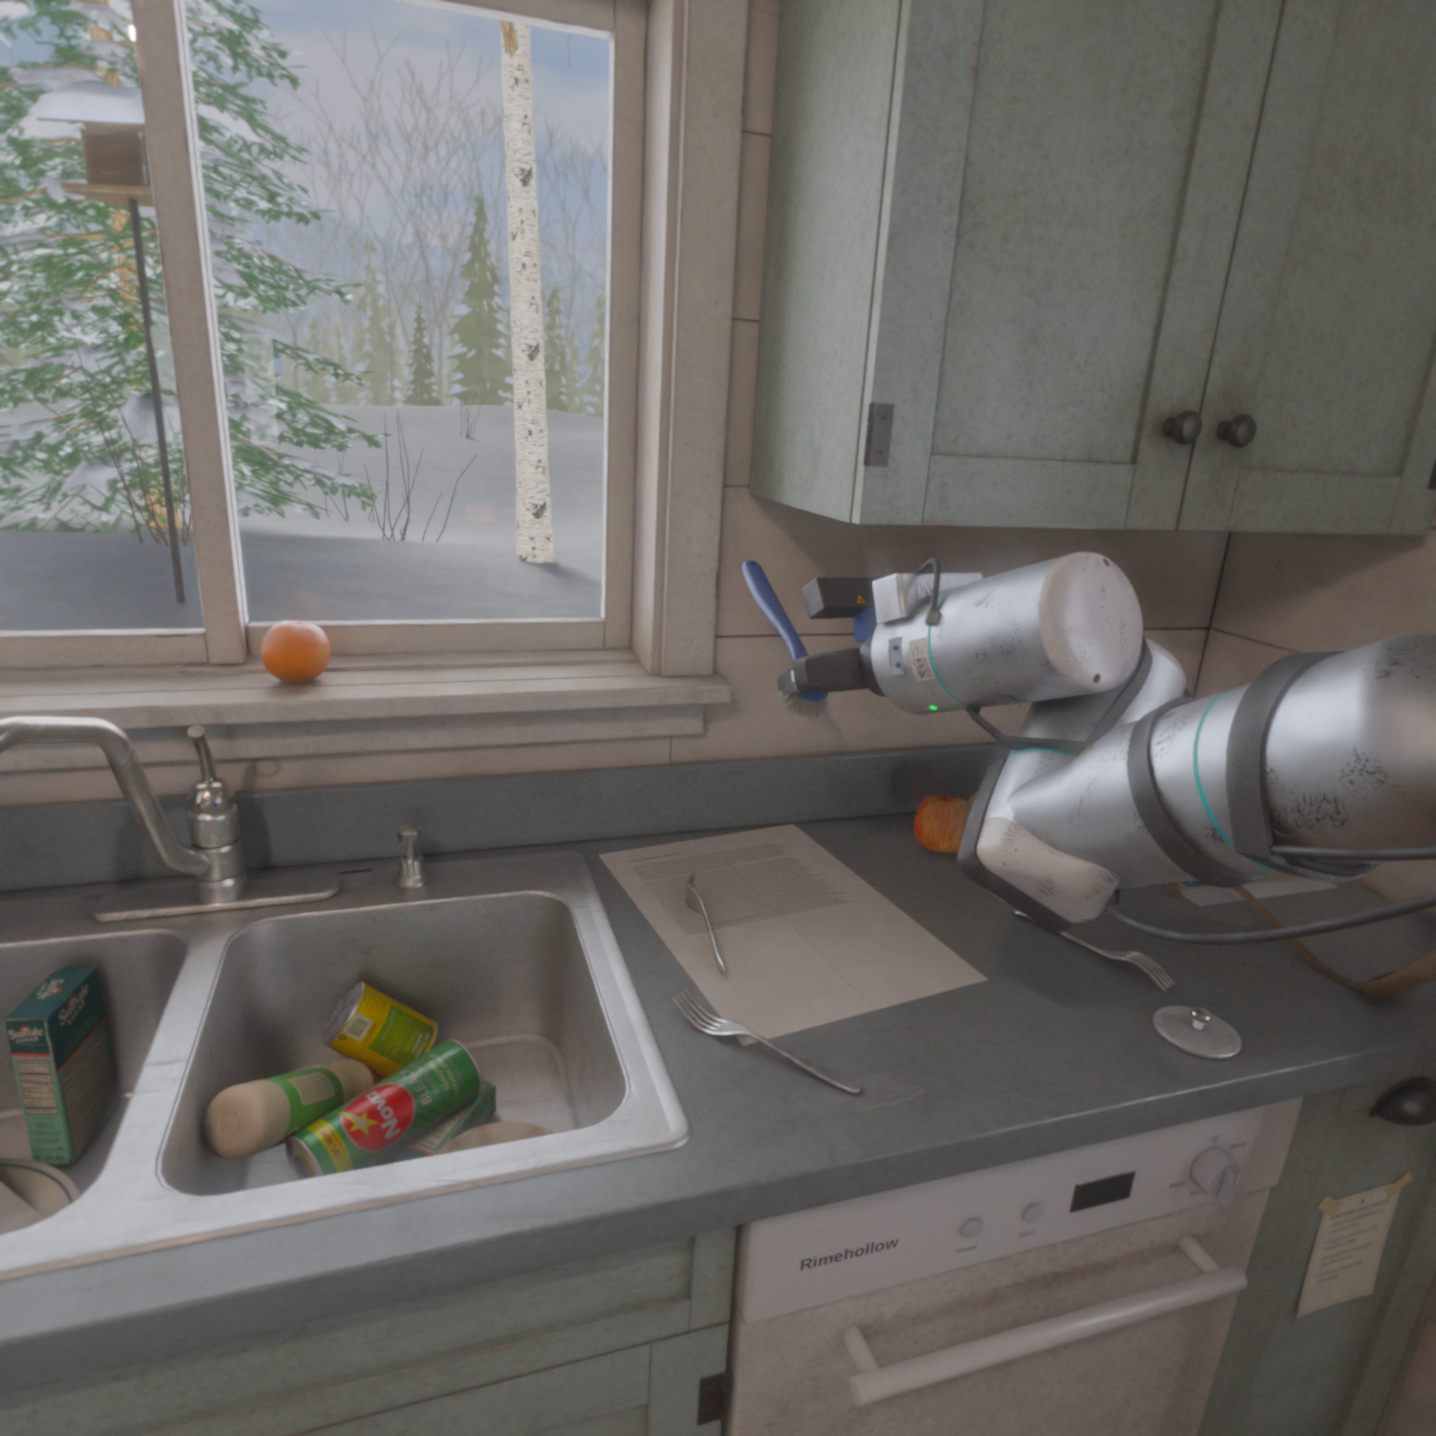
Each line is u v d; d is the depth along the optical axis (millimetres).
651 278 1147
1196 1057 896
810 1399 861
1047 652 622
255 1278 619
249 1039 1025
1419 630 1201
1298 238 979
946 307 876
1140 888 1225
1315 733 431
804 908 1126
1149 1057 892
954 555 1330
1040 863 624
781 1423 858
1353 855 413
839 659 819
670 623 1211
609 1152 735
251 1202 673
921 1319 874
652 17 1089
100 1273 616
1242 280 965
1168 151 904
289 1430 699
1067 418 961
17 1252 625
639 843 1270
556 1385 769
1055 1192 868
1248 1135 934
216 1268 624
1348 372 1054
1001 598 656
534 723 1198
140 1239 637
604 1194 701
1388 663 415
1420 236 1026
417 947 1098
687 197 1058
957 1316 890
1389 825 413
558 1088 1086
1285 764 446
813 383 1000
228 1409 681
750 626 1266
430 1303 712
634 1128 763
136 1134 728
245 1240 646
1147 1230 941
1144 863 560
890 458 906
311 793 1132
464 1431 753
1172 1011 953
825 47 936
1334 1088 920
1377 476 1105
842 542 1270
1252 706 469
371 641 1223
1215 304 964
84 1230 644
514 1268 672
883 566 1300
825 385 972
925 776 1407
